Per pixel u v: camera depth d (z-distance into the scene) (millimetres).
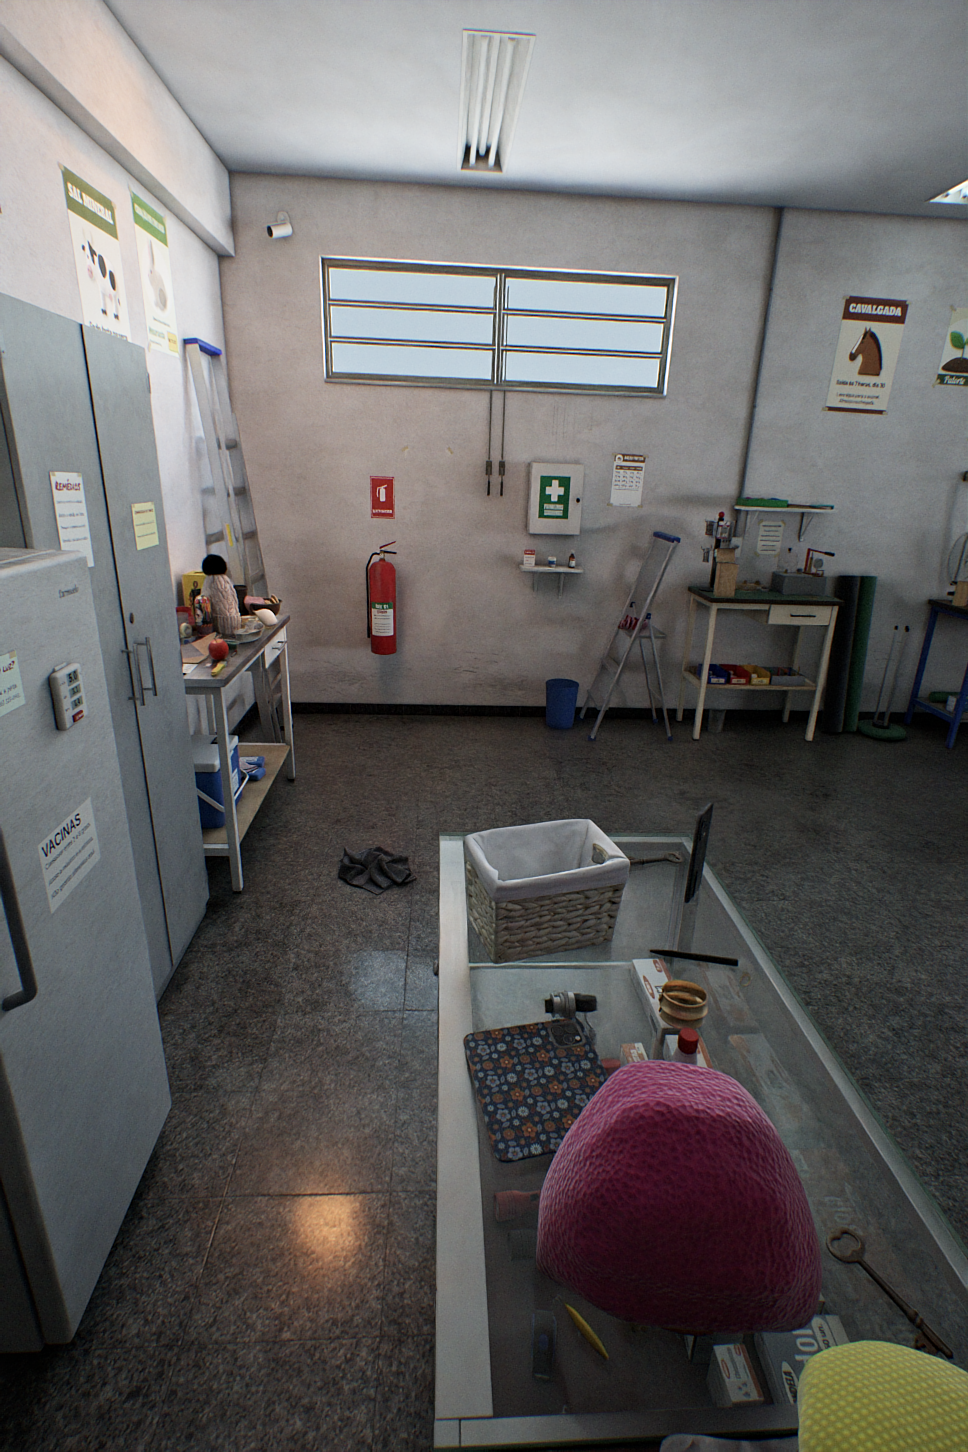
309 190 4006
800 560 4879
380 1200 1738
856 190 3881
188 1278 1557
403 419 4434
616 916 1123
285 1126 1920
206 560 3174
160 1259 1592
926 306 4391
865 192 3903
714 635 5023
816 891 3109
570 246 4173
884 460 4687
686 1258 570
